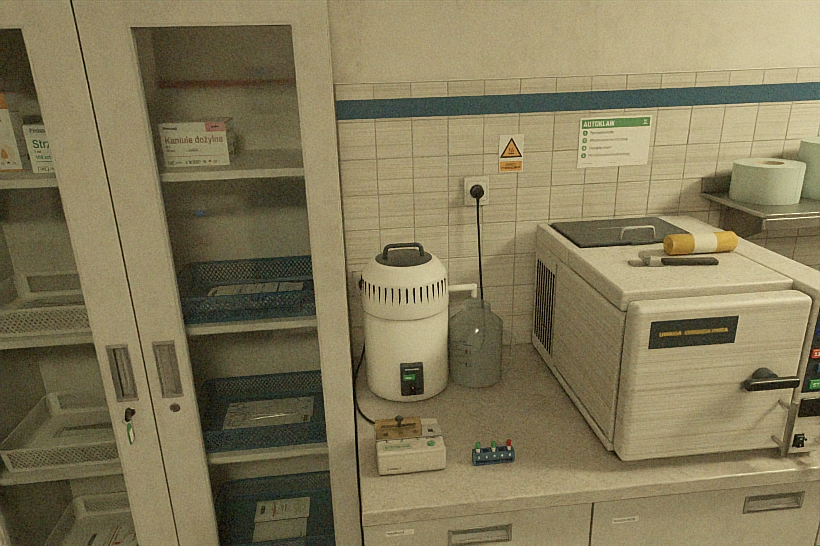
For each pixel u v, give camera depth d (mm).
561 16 1574
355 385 1656
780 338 1207
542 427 1451
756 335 1198
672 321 1163
